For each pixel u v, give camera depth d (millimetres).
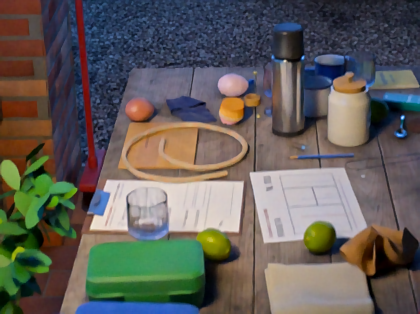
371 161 2407
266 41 5298
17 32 3244
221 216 2184
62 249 3519
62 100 3566
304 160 2418
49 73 3361
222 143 2506
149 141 2511
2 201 3437
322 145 2487
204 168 2370
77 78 4912
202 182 2321
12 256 2100
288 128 2514
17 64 3284
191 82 2857
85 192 3590
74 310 1892
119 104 4616
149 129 2572
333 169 2373
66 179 3620
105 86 4797
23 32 3244
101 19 5635
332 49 5204
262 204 2233
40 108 3344
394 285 1947
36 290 1994
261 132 2558
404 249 1971
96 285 1851
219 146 2492
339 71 2744
